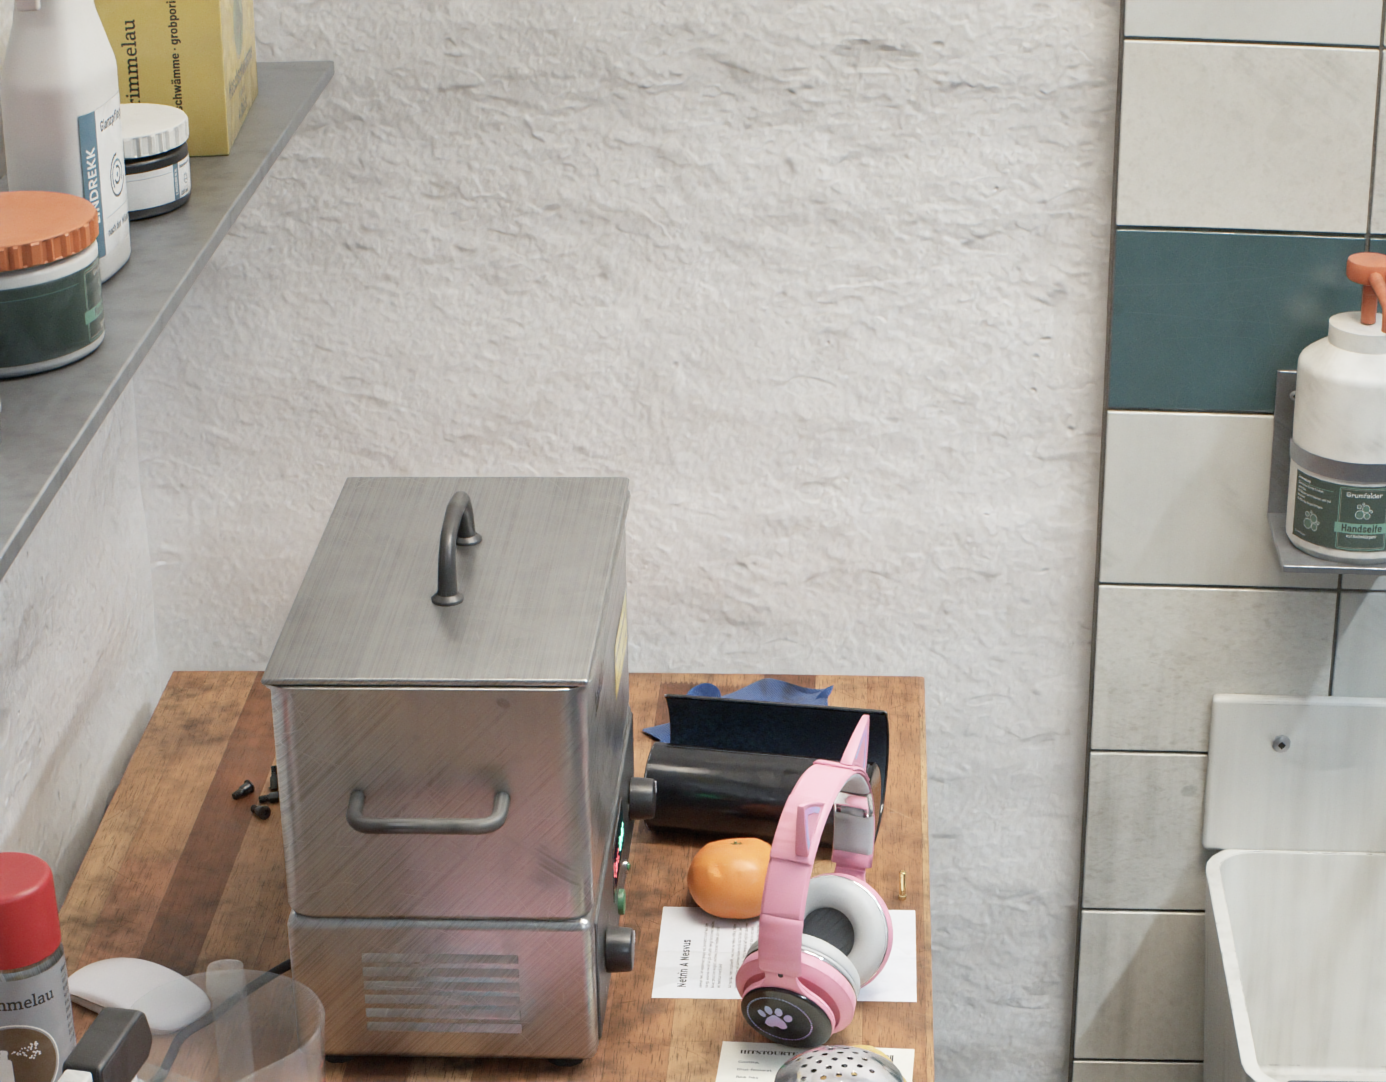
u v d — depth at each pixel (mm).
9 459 1505
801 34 2310
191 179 1941
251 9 2089
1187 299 2383
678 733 2315
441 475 2508
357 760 1883
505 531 2052
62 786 2343
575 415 2479
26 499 1457
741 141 2361
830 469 2503
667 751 2258
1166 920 2674
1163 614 2525
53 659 2286
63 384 1600
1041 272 2412
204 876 2232
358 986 1966
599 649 1903
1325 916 2646
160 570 2547
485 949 1951
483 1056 1993
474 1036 1984
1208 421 2436
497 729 1870
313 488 2515
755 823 2245
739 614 2568
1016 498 2510
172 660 2594
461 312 2436
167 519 2528
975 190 2375
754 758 2248
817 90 2336
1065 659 2583
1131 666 2550
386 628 1916
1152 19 2267
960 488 2508
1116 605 2521
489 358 2454
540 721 1867
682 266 2415
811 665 2591
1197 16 2264
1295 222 2347
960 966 2735
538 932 1943
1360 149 2314
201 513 2526
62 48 1668
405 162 2373
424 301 2432
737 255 2410
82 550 2349
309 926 1945
